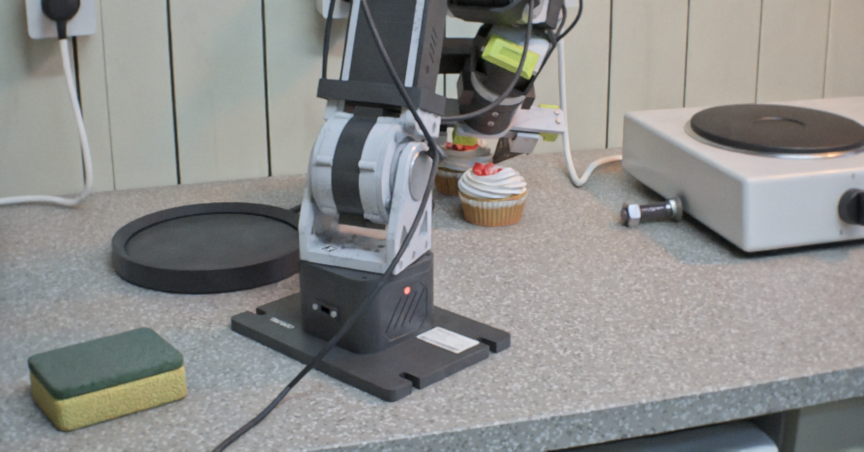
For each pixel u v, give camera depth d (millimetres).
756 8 1418
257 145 1304
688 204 1147
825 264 1048
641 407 809
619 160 1351
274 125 1303
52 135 1240
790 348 883
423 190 870
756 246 1052
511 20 1035
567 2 1305
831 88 1484
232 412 796
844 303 963
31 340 903
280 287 1007
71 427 766
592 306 965
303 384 836
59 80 1224
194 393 822
